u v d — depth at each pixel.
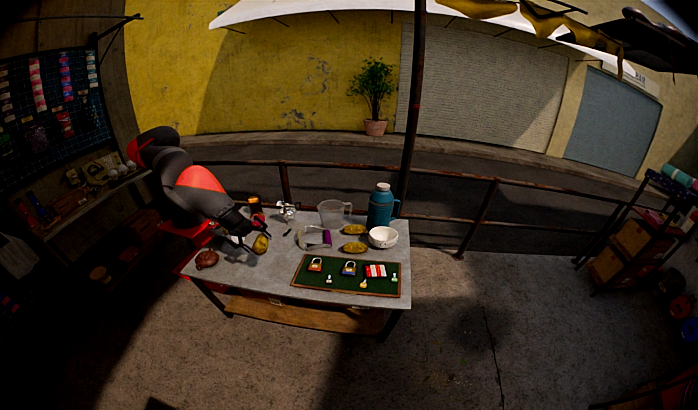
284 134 4.811
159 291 1.309
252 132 5.209
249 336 1.103
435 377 0.882
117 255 1.194
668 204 0.807
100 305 1.086
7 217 0.472
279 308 1.155
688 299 0.555
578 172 3.649
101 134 1.019
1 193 0.422
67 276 0.870
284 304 1.146
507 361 0.898
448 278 1.503
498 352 0.962
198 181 0.591
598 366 0.669
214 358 0.946
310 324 1.075
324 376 0.915
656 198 3.161
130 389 0.633
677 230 0.664
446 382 0.847
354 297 0.794
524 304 1.239
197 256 0.893
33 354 0.420
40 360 0.446
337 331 1.043
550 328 1.032
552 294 1.275
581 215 2.255
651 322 0.759
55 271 0.781
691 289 0.594
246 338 1.089
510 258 1.648
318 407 0.753
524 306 1.225
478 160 3.879
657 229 0.694
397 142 4.207
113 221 1.305
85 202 0.822
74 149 0.853
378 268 0.892
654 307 0.865
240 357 0.976
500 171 3.437
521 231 1.972
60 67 0.480
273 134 4.859
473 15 0.751
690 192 0.462
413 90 0.859
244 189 2.679
